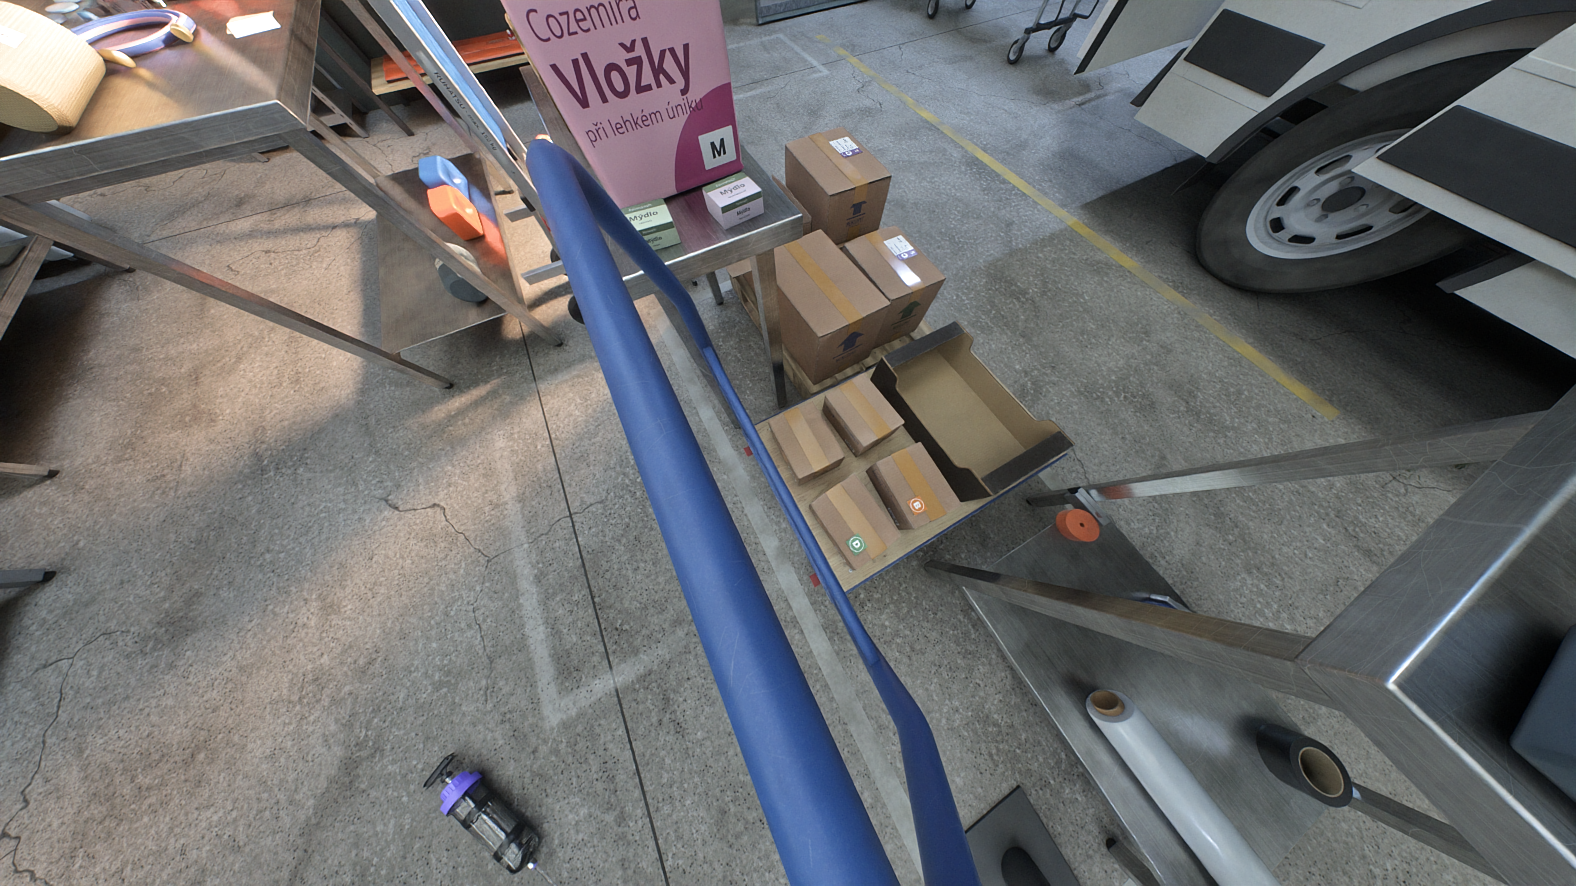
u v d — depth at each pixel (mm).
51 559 996
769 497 1064
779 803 76
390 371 1267
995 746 811
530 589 958
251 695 859
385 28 1852
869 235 984
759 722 82
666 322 1359
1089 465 1103
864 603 939
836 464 832
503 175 1777
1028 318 1360
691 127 416
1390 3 901
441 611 936
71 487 1087
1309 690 243
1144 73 2213
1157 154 1831
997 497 870
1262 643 268
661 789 782
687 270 446
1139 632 360
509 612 934
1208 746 658
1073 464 1104
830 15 2627
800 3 2547
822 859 72
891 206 1657
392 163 1827
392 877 726
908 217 1622
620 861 734
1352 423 1161
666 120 397
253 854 741
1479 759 166
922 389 984
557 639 907
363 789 784
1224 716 677
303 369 1273
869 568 790
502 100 2103
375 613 934
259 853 742
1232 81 1165
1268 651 260
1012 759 801
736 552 103
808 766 79
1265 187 1223
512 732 826
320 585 964
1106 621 397
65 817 767
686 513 103
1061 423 1166
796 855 73
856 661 883
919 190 1709
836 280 885
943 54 2340
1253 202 1262
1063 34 2245
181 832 756
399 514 1047
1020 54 2200
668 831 753
